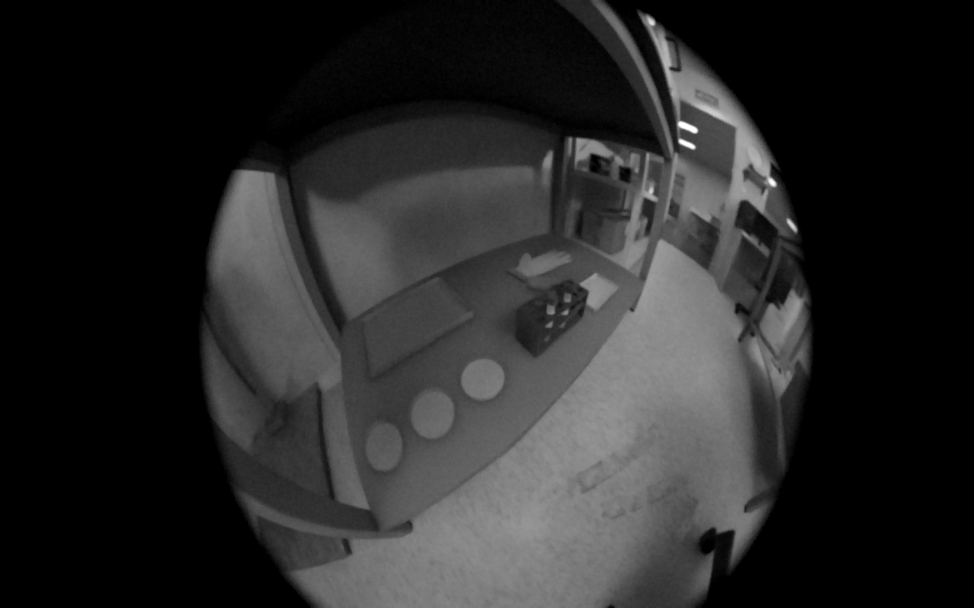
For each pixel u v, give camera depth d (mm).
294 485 65
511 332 454
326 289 398
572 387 536
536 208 846
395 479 226
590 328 464
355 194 341
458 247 693
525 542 269
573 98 281
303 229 261
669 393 484
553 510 316
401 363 388
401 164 389
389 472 232
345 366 369
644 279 664
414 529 267
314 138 135
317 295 341
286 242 228
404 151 370
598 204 1200
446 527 284
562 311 385
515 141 572
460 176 539
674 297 910
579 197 1014
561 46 91
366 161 310
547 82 223
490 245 790
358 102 142
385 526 167
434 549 242
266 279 203
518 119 466
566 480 363
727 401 389
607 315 500
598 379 550
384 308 505
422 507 204
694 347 618
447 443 282
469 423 308
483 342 433
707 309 860
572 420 468
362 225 406
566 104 334
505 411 325
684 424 395
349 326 469
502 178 645
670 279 1088
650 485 307
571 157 745
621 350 626
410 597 138
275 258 213
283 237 214
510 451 419
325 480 253
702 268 1551
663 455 352
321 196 262
